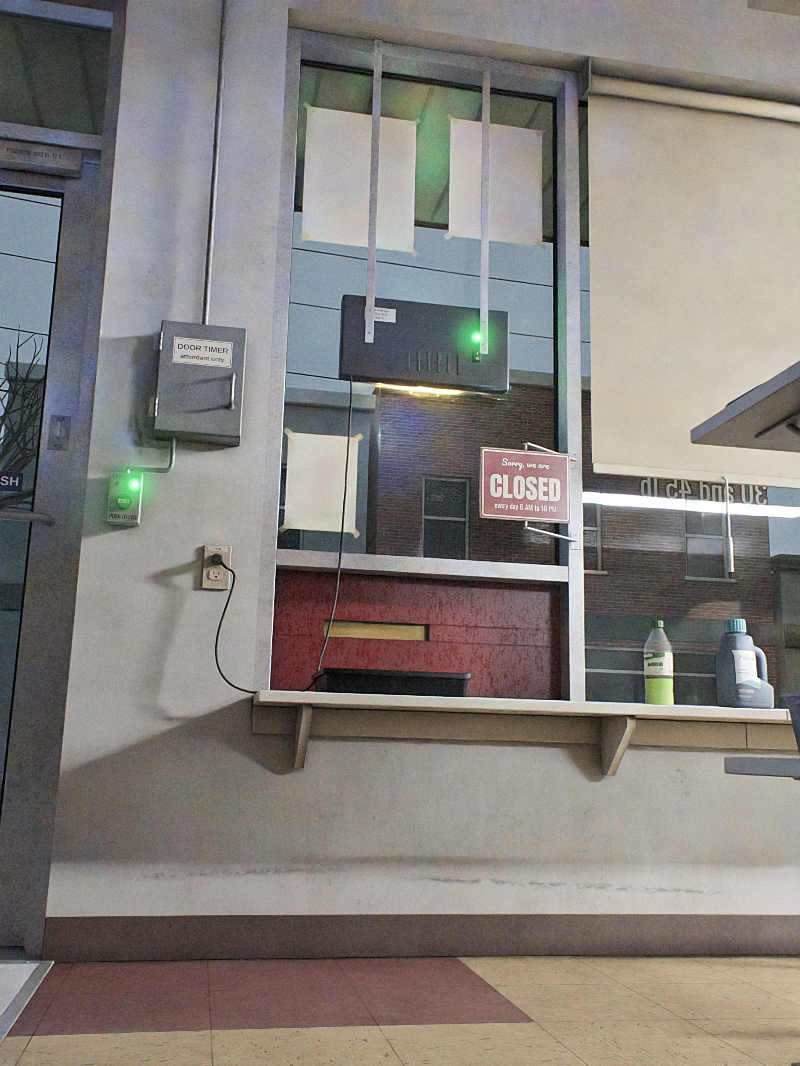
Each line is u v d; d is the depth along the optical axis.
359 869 2.541
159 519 2.618
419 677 2.464
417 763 2.620
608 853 2.669
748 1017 2.033
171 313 2.733
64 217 2.875
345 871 2.533
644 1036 1.869
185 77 2.878
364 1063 1.660
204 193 2.820
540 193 3.202
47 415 2.756
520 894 2.604
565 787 2.682
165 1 2.912
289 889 2.500
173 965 2.362
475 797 2.631
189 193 2.811
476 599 2.889
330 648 2.782
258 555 2.648
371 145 3.024
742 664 2.669
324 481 2.882
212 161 2.808
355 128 3.122
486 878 2.596
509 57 3.167
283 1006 2.011
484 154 3.090
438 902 2.562
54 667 2.569
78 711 2.488
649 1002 2.128
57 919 2.386
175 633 2.569
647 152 3.185
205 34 2.916
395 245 3.071
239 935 2.454
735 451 3.036
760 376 3.103
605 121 3.178
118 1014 1.927
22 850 2.532
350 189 3.079
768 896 2.729
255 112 2.898
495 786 2.647
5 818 2.539
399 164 3.127
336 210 3.056
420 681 2.464
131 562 2.583
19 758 2.573
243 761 2.539
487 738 2.650
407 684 2.457
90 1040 1.756
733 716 2.576
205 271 2.740
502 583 2.913
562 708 2.495
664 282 3.105
